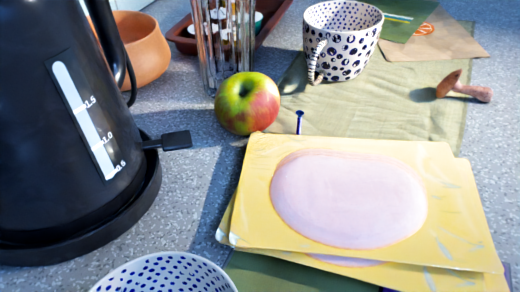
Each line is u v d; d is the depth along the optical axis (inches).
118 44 16.18
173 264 9.74
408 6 27.20
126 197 13.71
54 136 10.91
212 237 13.43
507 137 16.82
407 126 17.56
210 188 15.18
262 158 15.36
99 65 11.83
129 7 27.63
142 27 22.51
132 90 18.50
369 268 11.84
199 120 18.57
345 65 19.36
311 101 19.32
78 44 10.83
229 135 17.63
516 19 24.78
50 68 10.16
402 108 18.57
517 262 12.49
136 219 13.89
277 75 21.43
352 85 20.27
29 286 12.40
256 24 24.14
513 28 23.97
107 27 15.49
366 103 18.99
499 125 17.42
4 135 10.32
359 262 11.92
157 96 20.25
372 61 22.01
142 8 29.11
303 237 12.48
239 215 13.24
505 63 21.19
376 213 12.87
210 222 13.92
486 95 18.30
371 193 13.52
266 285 12.00
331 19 21.48
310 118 18.30
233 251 12.94
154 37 19.98
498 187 14.76
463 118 17.82
